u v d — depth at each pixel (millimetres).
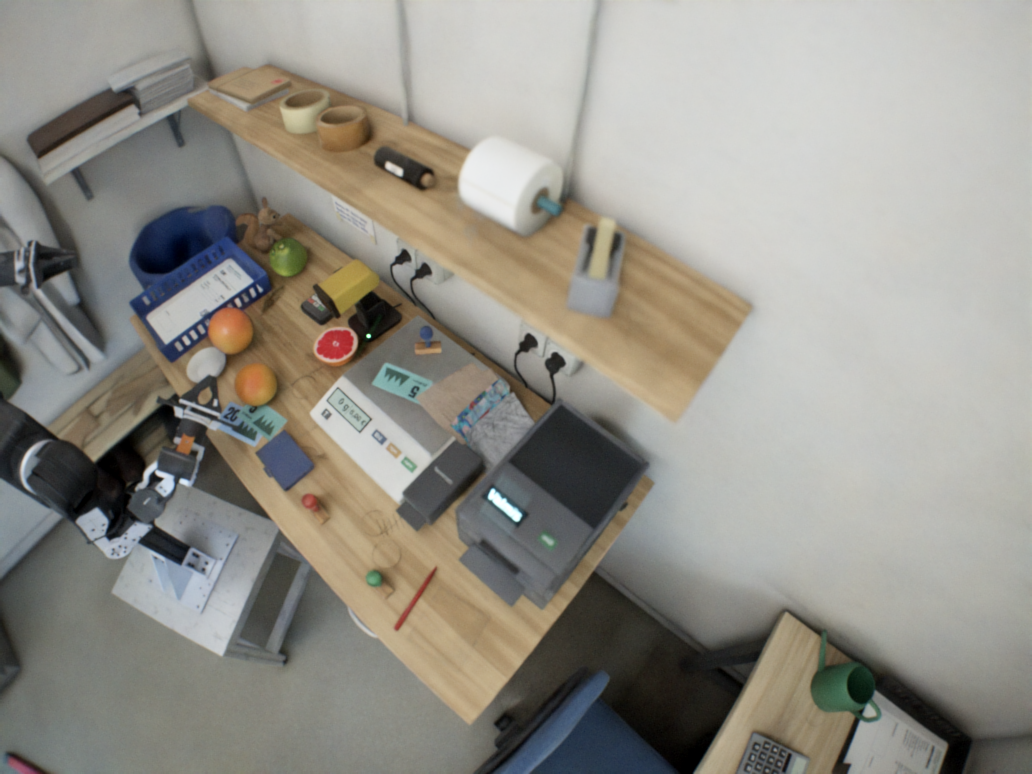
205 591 1163
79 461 619
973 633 664
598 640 1622
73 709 1241
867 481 675
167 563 1071
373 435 963
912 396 541
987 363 441
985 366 445
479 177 622
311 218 1471
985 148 327
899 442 594
